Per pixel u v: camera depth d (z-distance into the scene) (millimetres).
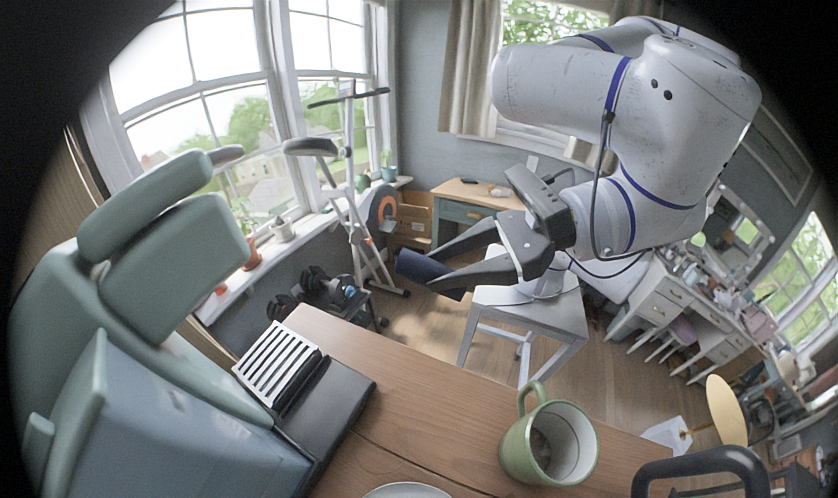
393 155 1223
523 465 170
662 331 1316
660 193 111
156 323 76
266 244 827
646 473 146
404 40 622
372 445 245
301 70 453
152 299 70
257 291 858
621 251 189
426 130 1163
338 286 917
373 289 1651
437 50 659
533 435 250
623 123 87
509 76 114
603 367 1313
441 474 229
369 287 1664
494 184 1304
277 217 749
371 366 307
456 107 899
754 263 509
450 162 1315
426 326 1453
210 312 571
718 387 555
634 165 116
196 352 166
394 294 1623
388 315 1498
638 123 77
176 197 63
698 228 129
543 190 159
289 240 825
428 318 1494
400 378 299
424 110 1041
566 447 209
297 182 848
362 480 219
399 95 980
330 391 259
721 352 821
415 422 264
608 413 1114
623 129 91
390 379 297
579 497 206
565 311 601
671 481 195
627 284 378
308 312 364
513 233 223
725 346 783
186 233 78
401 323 1460
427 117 1079
